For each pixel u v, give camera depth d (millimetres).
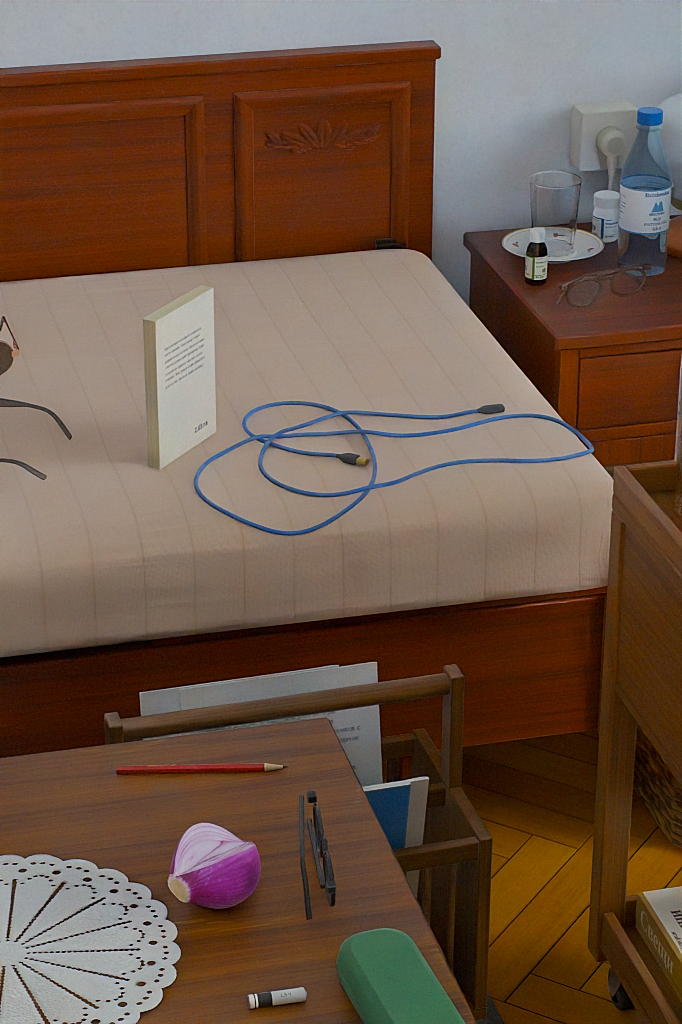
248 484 2623
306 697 2437
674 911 2563
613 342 3056
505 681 2717
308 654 2641
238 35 3210
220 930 1954
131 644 2601
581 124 3338
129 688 2605
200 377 2692
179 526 2544
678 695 2293
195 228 3250
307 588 2581
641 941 2588
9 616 2511
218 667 2621
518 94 3339
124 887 2003
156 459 2656
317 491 2609
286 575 2568
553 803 3008
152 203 3226
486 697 2720
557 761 3095
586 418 3106
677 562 2248
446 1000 1815
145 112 3168
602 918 2586
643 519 2324
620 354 3084
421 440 2729
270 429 2756
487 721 2734
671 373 3109
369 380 2883
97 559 2512
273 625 2590
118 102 3152
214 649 2610
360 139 3253
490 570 2626
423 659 2679
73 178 3185
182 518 2555
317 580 2580
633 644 2400
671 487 2404
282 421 2776
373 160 3275
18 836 2074
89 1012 1856
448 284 3195
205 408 2716
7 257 3209
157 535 2532
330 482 2628
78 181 3189
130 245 3243
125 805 2117
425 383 2874
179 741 2212
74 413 2796
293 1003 1870
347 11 3232
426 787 2406
